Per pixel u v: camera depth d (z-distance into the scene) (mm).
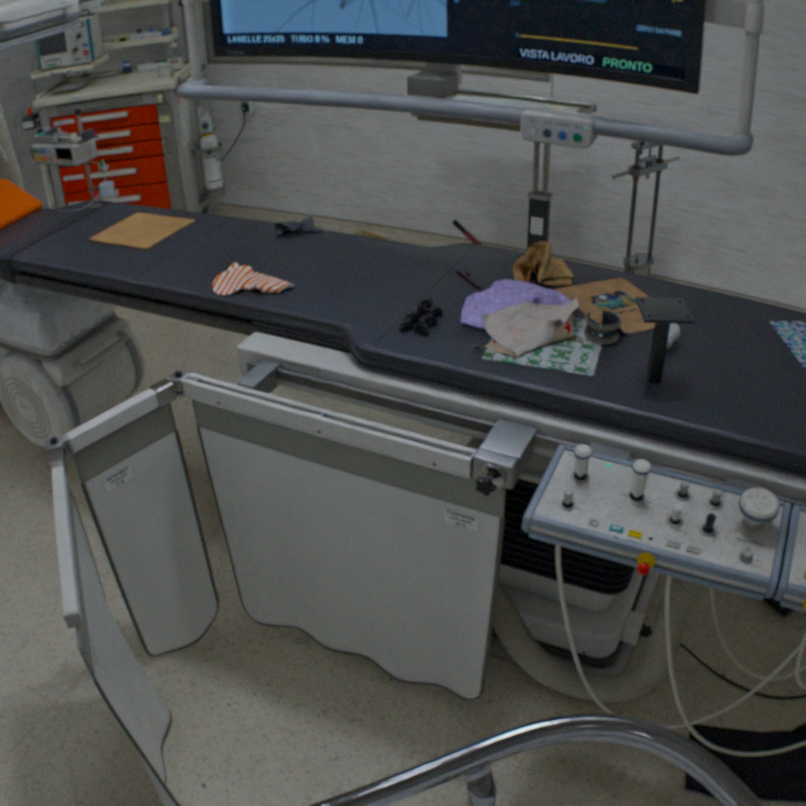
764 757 1724
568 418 1547
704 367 1579
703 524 1311
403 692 1986
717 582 1251
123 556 1827
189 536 1975
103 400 2707
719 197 3433
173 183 3979
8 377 2551
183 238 2208
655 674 1787
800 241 3352
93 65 3664
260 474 1812
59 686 1983
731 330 1702
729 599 2181
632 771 1749
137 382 2861
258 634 2154
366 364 1704
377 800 550
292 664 2067
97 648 1368
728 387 1517
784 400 1475
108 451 1684
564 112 1753
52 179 3935
